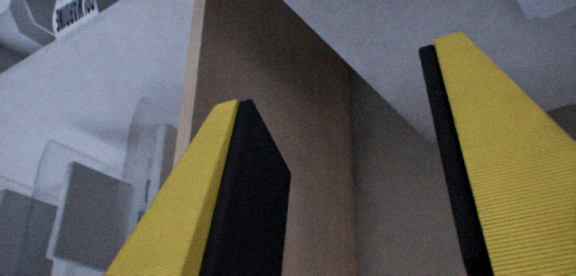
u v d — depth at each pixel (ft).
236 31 2.128
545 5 1.354
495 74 0.181
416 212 2.375
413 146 2.512
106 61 2.754
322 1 1.416
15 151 3.678
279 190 0.244
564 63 1.629
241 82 2.066
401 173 2.495
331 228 2.333
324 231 2.280
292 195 2.151
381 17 1.466
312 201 2.263
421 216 2.353
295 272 2.032
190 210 0.187
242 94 2.051
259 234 0.210
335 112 2.655
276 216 0.232
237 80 2.048
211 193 0.195
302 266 2.080
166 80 2.893
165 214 0.191
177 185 0.203
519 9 1.428
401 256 2.337
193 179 0.202
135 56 2.712
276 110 2.218
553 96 1.788
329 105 2.621
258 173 0.225
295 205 2.150
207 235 0.184
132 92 3.003
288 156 2.202
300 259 2.081
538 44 1.553
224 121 0.229
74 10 3.317
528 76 1.692
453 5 1.419
